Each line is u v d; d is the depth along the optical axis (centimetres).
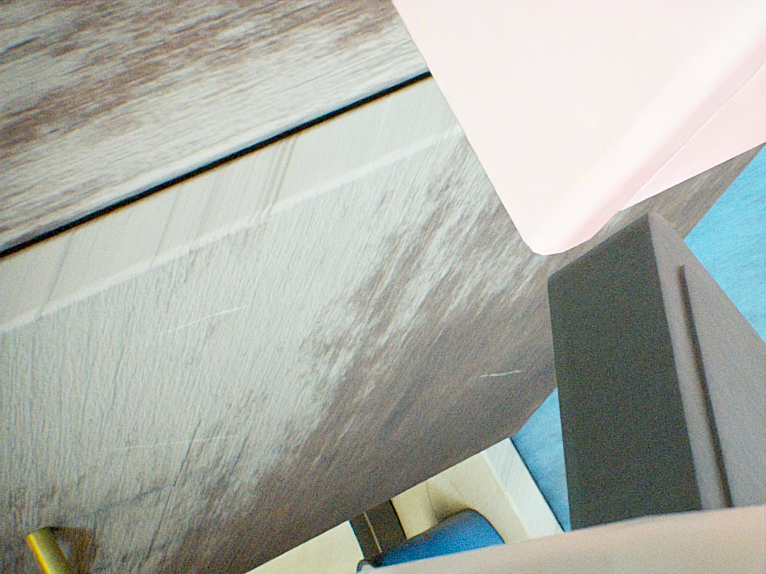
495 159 46.5
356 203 57.5
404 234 63.5
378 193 57.8
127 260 52.6
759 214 132.6
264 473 87.7
